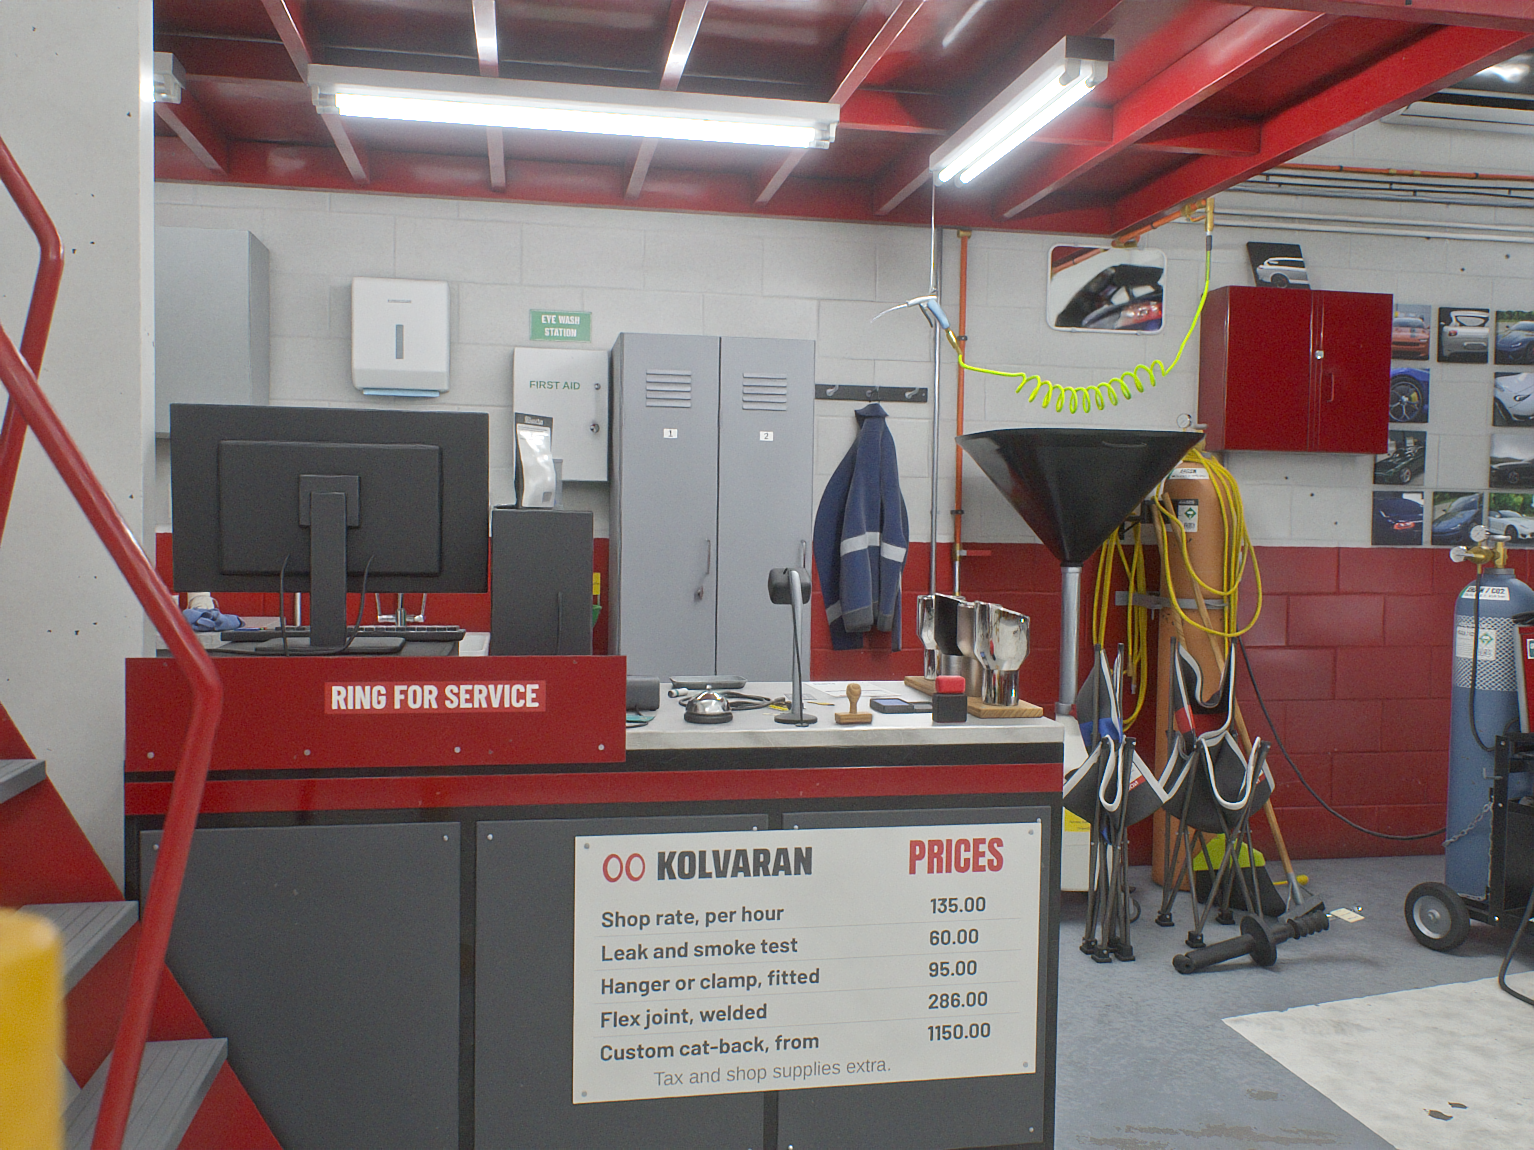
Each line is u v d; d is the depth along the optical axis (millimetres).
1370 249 4798
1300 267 4686
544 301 4256
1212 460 4473
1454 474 4904
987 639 2335
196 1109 1814
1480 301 4891
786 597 2290
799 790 2176
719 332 4367
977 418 4547
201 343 3786
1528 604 3812
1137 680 4704
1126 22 2950
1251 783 3841
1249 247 4683
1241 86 3369
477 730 2073
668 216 4318
